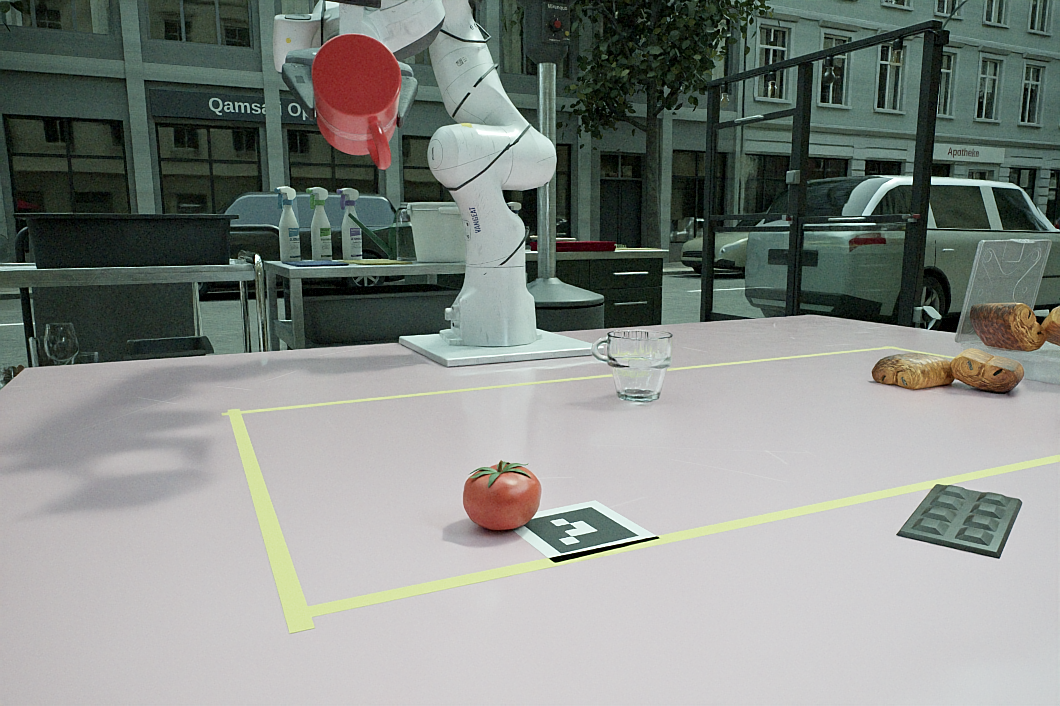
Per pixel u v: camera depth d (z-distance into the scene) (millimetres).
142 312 3292
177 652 392
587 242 3672
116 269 1930
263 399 985
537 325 2588
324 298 2243
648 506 595
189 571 485
